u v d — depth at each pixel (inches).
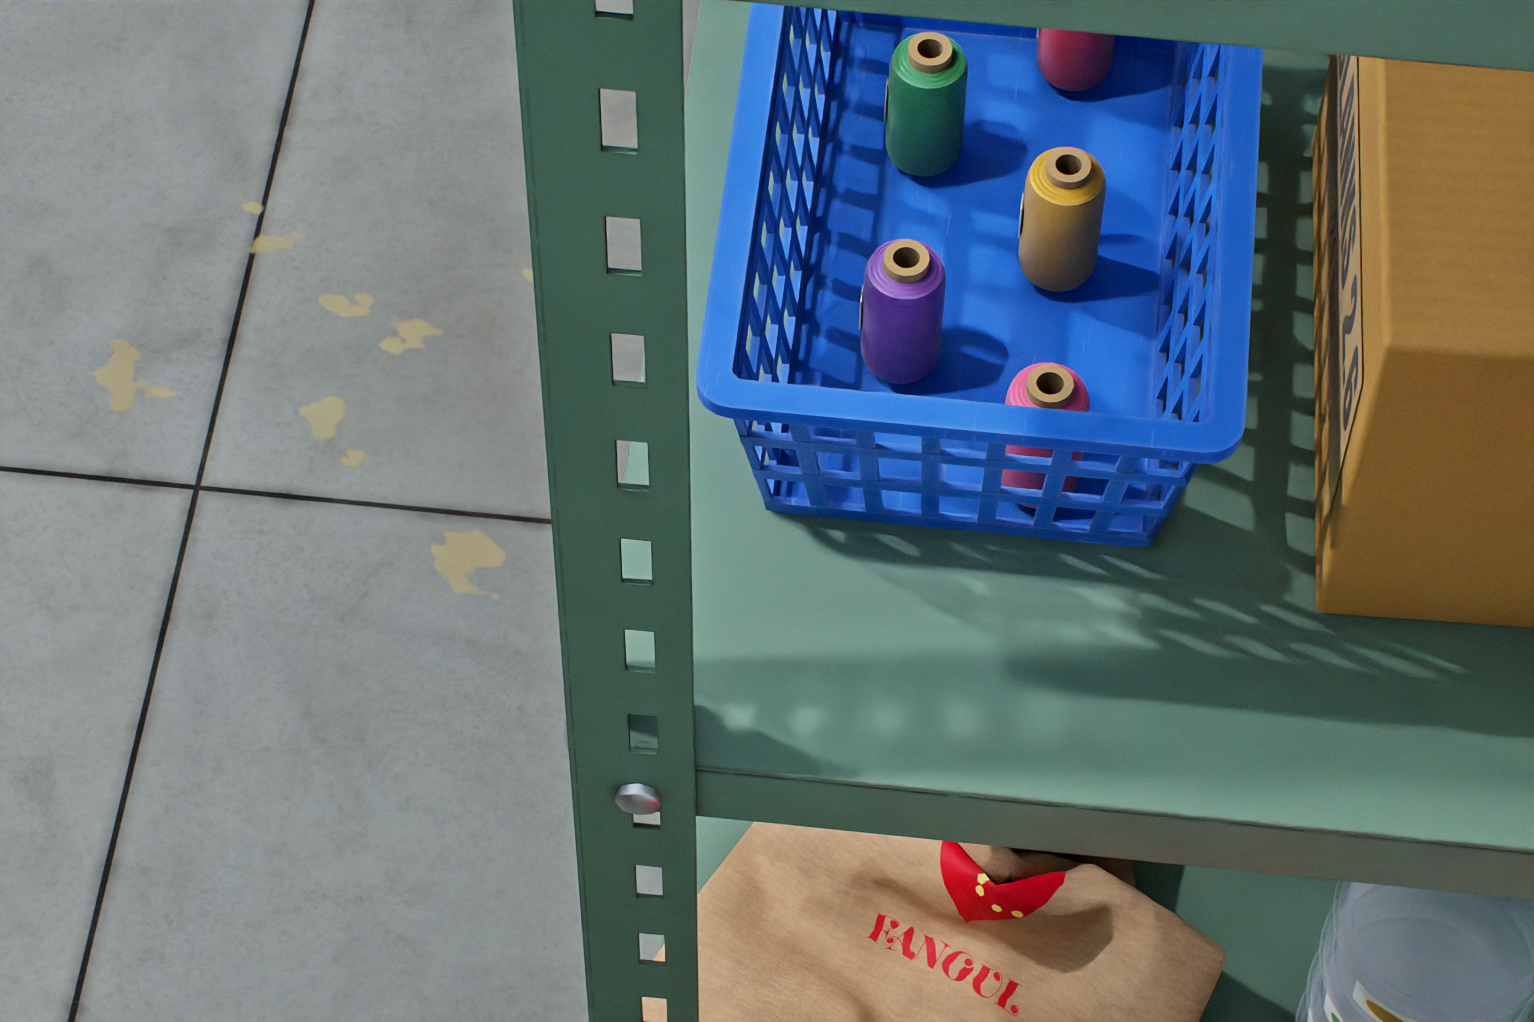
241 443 94.76
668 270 37.15
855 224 50.47
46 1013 85.87
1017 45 52.26
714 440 48.60
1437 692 46.57
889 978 62.49
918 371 48.48
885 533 47.82
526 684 90.87
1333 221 47.91
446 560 92.79
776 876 63.43
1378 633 47.05
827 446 45.96
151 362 96.15
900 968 62.59
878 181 50.89
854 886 62.63
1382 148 43.88
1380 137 43.99
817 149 50.92
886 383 49.01
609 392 39.07
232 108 100.87
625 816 46.97
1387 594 46.62
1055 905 60.91
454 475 94.27
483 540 93.13
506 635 91.65
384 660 91.22
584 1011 86.01
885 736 46.15
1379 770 45.94
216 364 96.13
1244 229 46.14
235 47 102.07
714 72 52.07
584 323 38.07
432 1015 85.92
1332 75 49.19
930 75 49.08
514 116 100.79
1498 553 45.64
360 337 96.65
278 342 96.53
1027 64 52.07
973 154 51.17
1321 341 48.52
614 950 50.23
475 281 97.69
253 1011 85.94
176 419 95.16
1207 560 47.63
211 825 88.63
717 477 48.28
